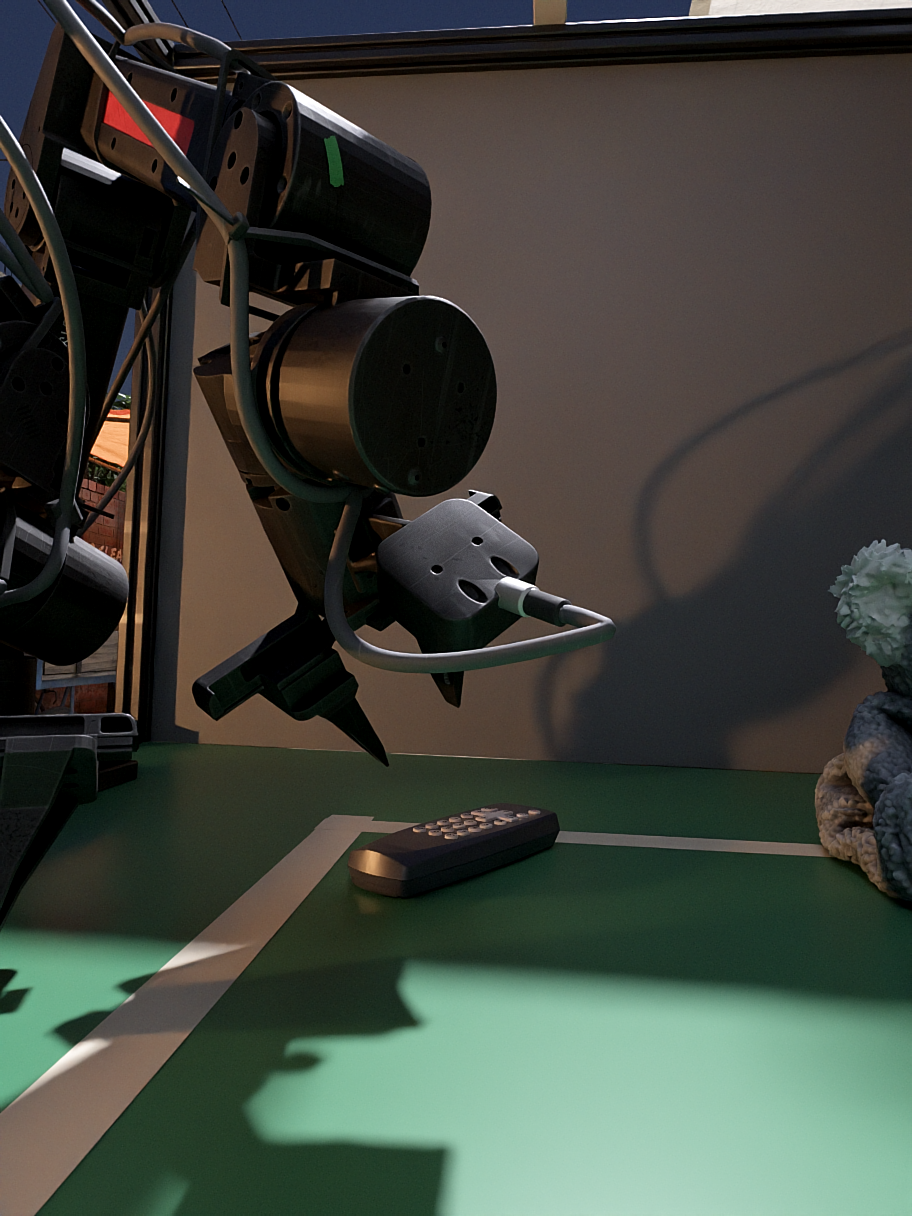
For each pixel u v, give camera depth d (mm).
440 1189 184
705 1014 277
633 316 869
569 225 881
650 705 847
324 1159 194
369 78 915
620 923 365
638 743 846
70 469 337
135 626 881
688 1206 181
